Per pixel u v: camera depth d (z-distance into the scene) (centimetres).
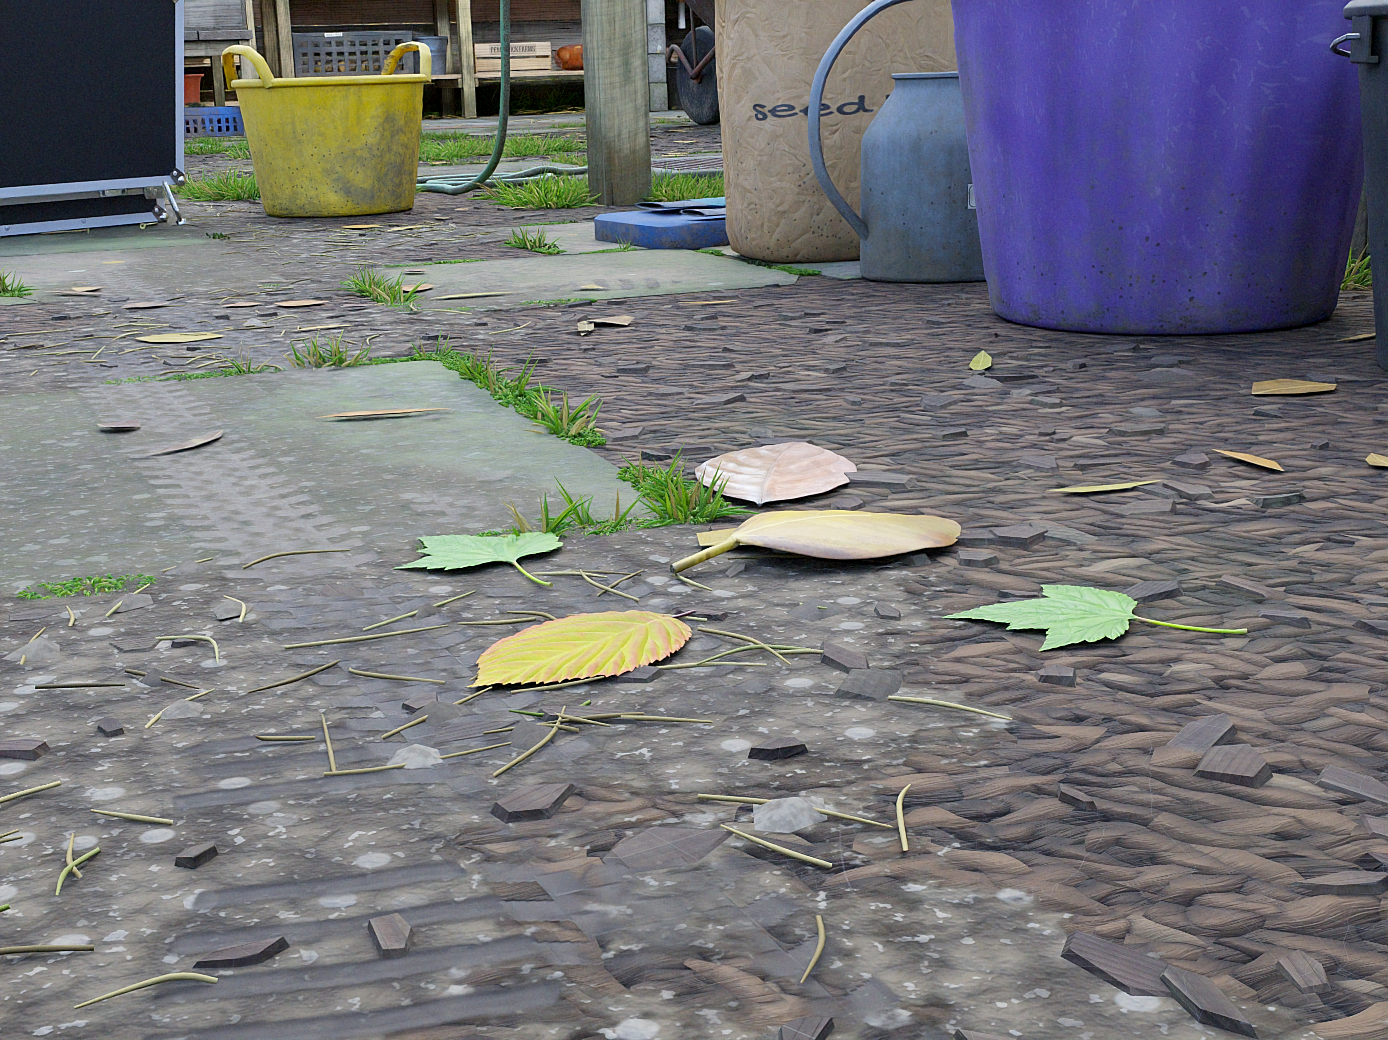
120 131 286.9
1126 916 49.6
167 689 70.4
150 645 75.6
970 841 54.6
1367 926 48.6
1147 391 126.2
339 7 940.4
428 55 314.6
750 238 211.8
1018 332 154.9
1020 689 67.6
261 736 64.1
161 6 285.8
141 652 75.1
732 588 81.6
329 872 53.8
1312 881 51.0
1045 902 50.5
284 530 93.5
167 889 53.0
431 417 123.0
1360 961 46.7
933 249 189.1
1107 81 143.7
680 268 210.0
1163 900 50.4
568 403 127.1
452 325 170.0
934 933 48.9
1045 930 48.8
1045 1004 45.0
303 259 234.2
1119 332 151.1
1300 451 106.0
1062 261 151.7
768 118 206.2
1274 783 58.2
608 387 134.3
